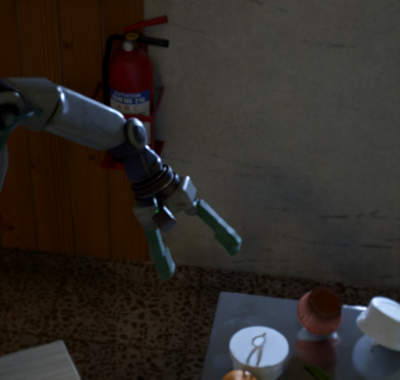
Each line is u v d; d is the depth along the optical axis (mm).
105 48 2811
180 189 1612
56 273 3355
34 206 3236
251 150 3013
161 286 3312
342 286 3213
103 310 3223
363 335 1843
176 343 3115
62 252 3306
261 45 2834
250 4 2776
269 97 2914
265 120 2955
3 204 3240
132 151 1588
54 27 2890
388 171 2983
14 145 3118
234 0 2777
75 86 2980
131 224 3208
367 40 2781
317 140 2964
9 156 3142
